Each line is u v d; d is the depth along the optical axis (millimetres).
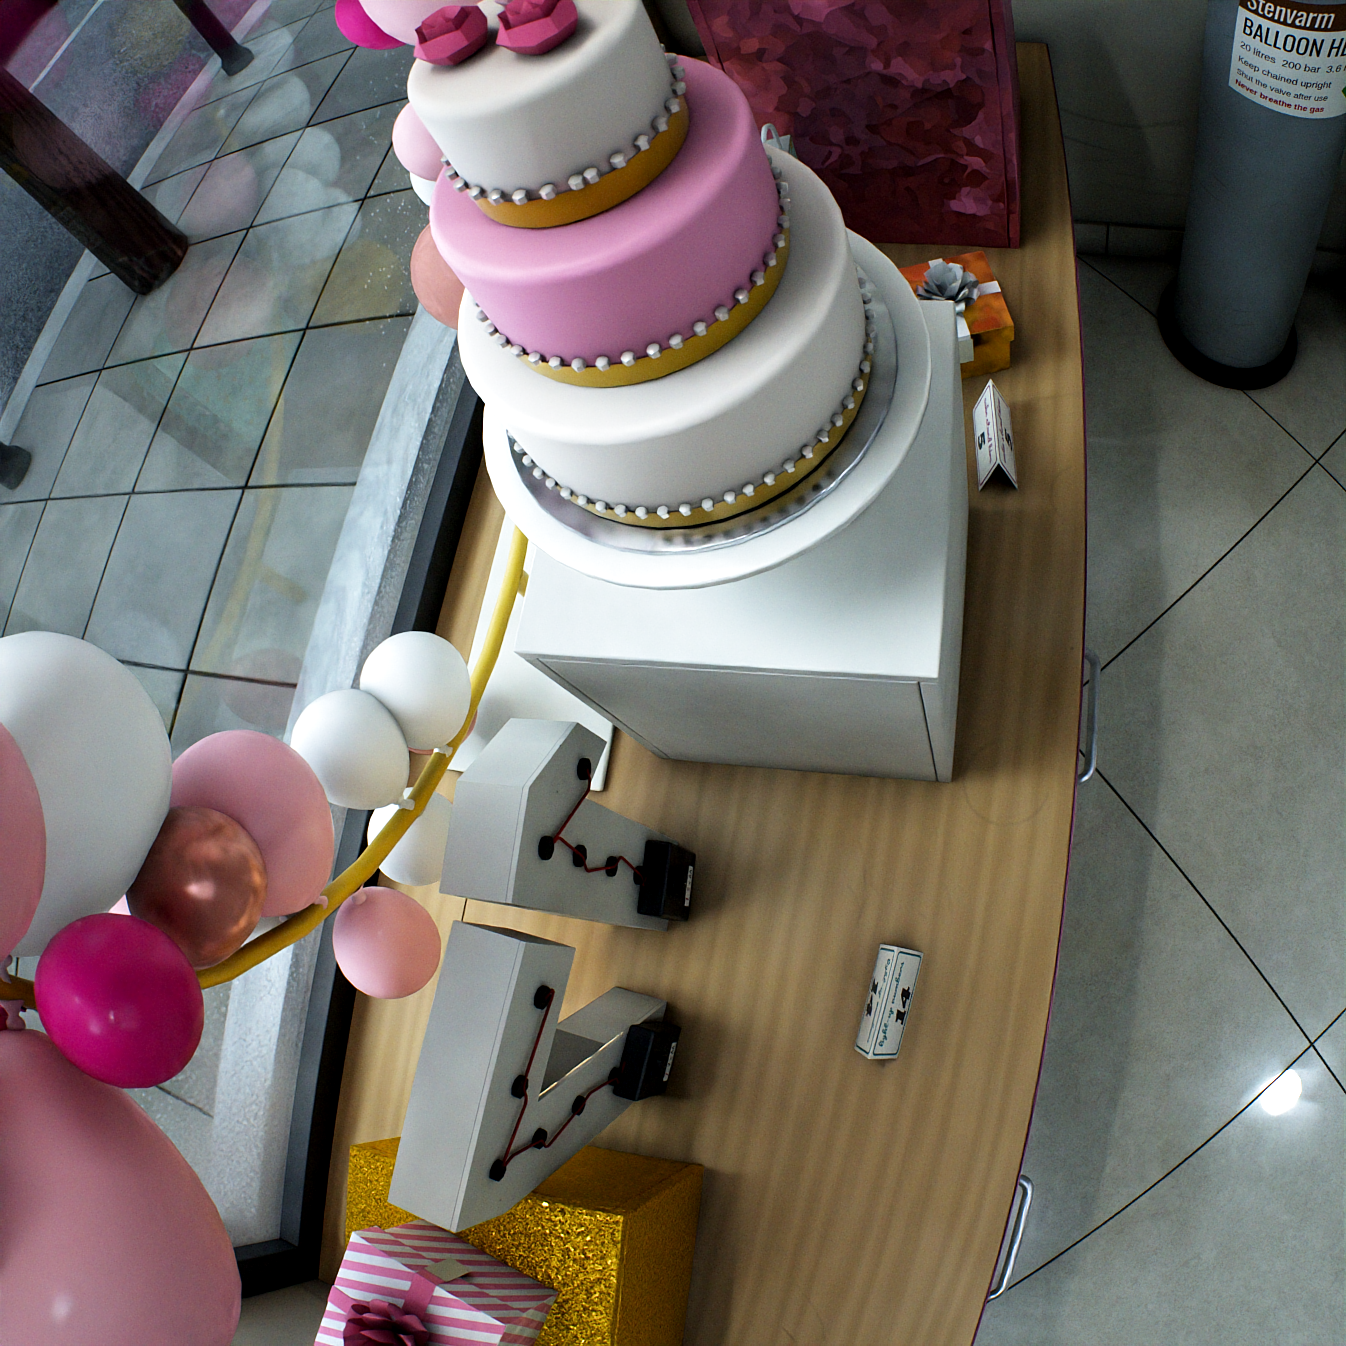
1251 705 1129
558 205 321
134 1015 331
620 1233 542
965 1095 687
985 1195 651
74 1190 300
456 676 692
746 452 410
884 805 789
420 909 697
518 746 604
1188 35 943
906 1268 645
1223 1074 981
